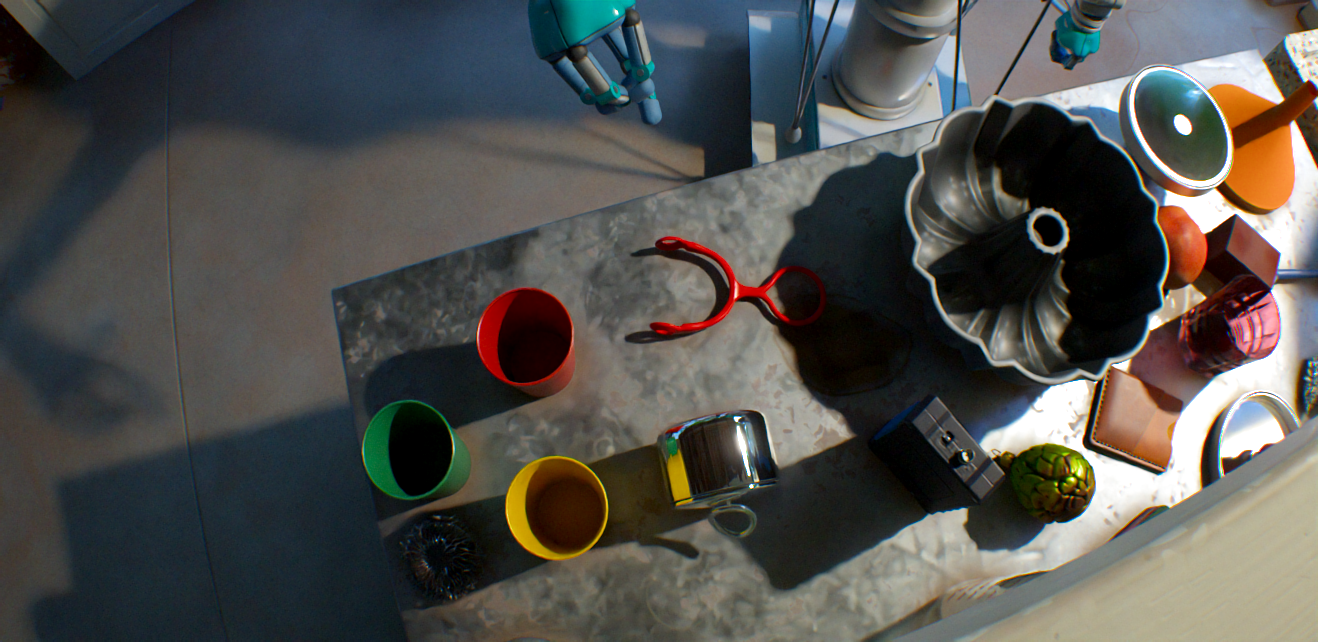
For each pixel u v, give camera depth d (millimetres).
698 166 1633
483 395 709
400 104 1686
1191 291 733
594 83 608
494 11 1756
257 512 1422
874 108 1370
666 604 654
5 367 1504
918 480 634
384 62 1721
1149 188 769
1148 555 92
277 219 1608
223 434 1468
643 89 632
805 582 659
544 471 628
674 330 706
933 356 717
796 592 656
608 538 672
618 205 763
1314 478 93
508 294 640
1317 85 798
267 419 1479
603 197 1614
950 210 752
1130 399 691
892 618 647
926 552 664
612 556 667
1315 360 695
